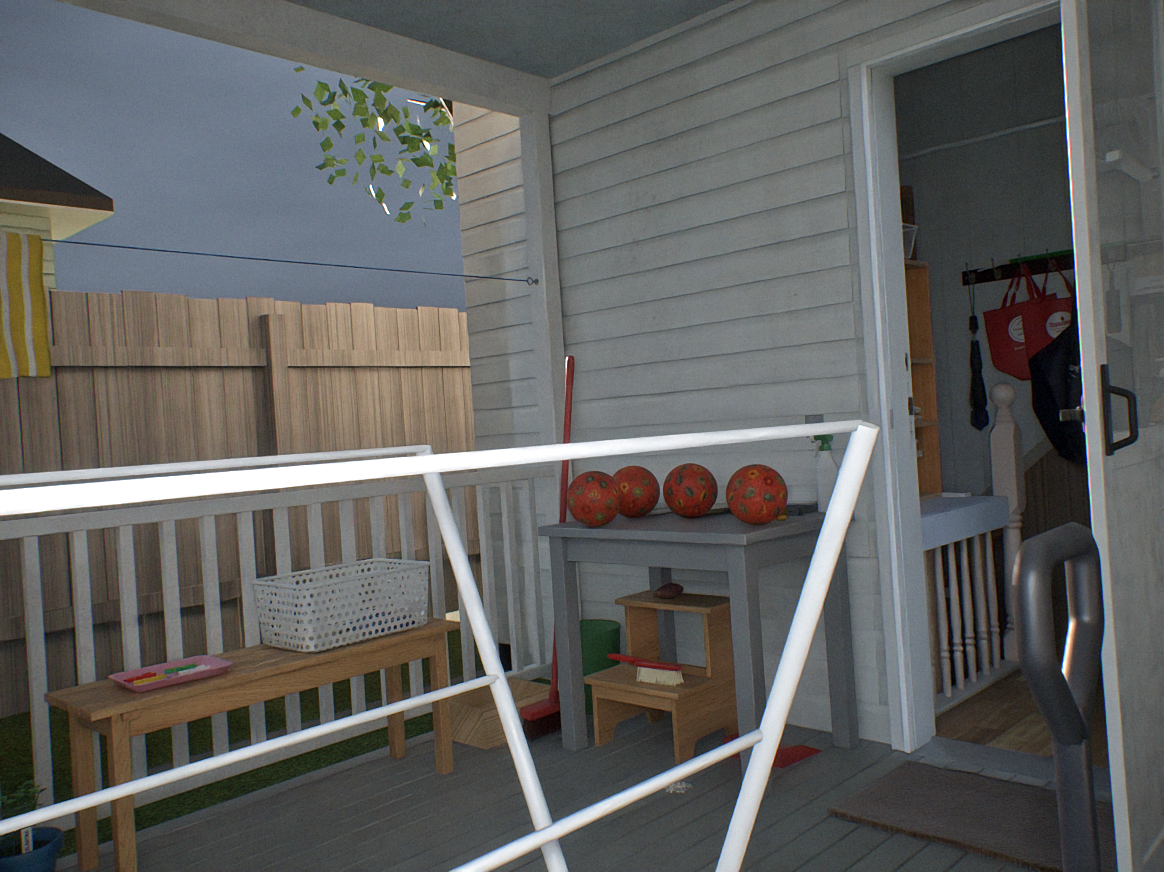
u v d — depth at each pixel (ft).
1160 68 7.650
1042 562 1.896
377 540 10.823
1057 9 8.643
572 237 12.794
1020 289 15.380
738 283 11.014
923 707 9.957
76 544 8.613
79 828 8.312
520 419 13.662
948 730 10.344
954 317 16.118
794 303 10.531
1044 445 15.216
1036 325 15.040
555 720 11.059
